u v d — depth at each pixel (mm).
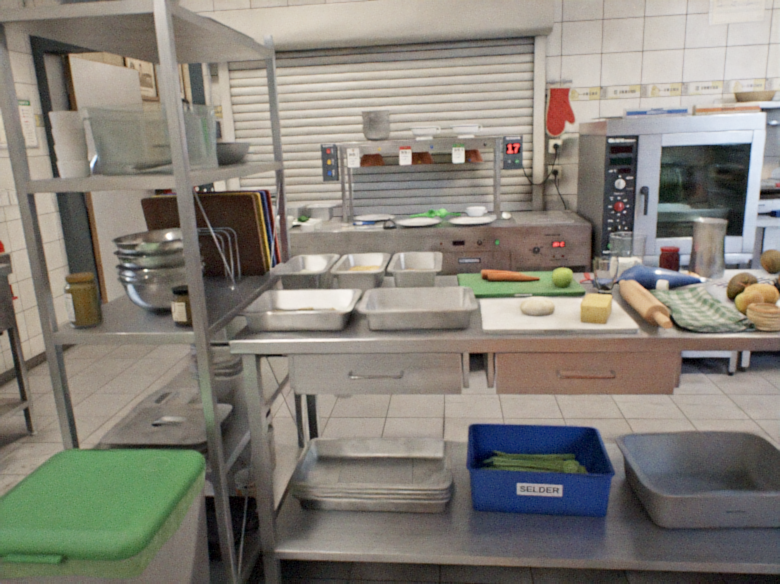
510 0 3652
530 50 3874
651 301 1647
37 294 1604
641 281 1964
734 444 2152
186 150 1495
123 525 1269
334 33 3795
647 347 1560
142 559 1257
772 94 3650
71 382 3881
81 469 1500
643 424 3008
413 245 3567
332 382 1685
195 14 1564
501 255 3561
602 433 2936
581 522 1924
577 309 1762
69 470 1497
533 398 3354
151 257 1694
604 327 1592
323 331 1714
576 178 4075
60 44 4189
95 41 1745
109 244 4902
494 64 3919
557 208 4103
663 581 1965
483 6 3675
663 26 3803
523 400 3335
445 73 3957
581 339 1572
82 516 1306
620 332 1585
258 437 1767
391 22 3747
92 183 1517
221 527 1723
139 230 5375
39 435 3171
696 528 1872
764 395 3268
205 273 2210
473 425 2259
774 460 2045
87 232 4691
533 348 1590
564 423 3053
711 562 1724
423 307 1882
